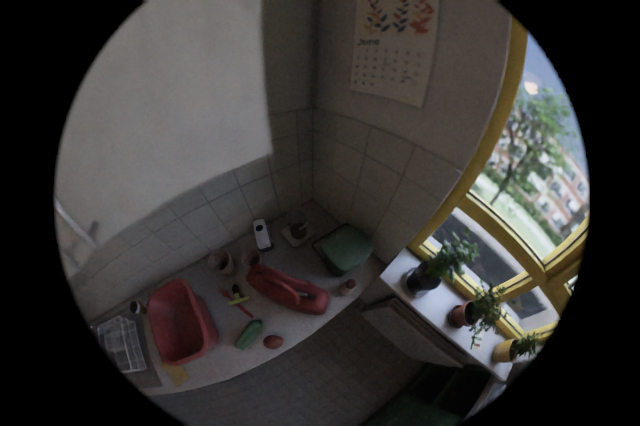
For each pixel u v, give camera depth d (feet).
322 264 2.162
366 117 1.371
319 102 1.759
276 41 1.002
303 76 1.493
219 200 1.758
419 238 1.801
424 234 1.709
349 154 1.789
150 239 1.171
